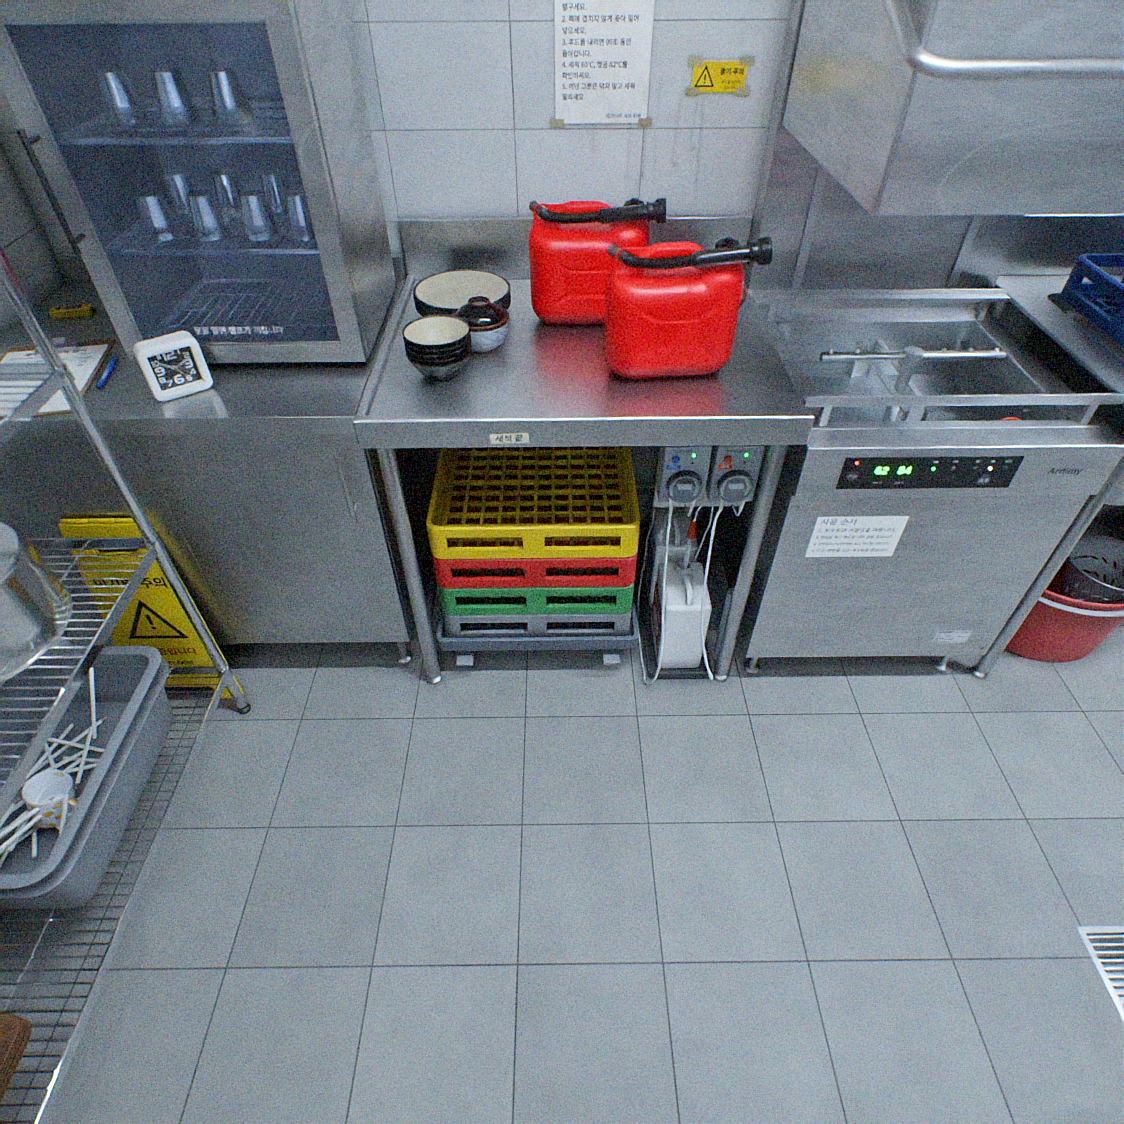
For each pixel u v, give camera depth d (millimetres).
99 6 1073
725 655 1882
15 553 1206
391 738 1834
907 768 1765
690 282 1326
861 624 1780
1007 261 1828
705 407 1387
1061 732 1839
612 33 1500
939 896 1541
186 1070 1319
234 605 1767
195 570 1680
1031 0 928
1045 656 1988
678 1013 1382
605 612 1814
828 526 1550
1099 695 1922
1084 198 1097
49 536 1601
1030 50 965
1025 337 1995
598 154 1663
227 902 1538
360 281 1443
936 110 1013
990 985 1415
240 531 1596
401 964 1447
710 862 1597
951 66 928
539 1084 1301
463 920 1509
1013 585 1686
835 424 1450
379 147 1649
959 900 1535
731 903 1532
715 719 1872
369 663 2012
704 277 1324
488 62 1537
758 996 1403
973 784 1733
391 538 1670
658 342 1380
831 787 1729
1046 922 1501
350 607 1776
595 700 1917
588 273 1536
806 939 1479
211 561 1660
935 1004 1392
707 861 1598
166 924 1505
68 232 1259
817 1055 1332
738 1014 1381
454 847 1624
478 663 2010
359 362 1525
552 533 1623
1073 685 1947
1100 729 1845
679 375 1458
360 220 1448
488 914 1517
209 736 1840
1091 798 1705
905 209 1106
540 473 1920
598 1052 1336
